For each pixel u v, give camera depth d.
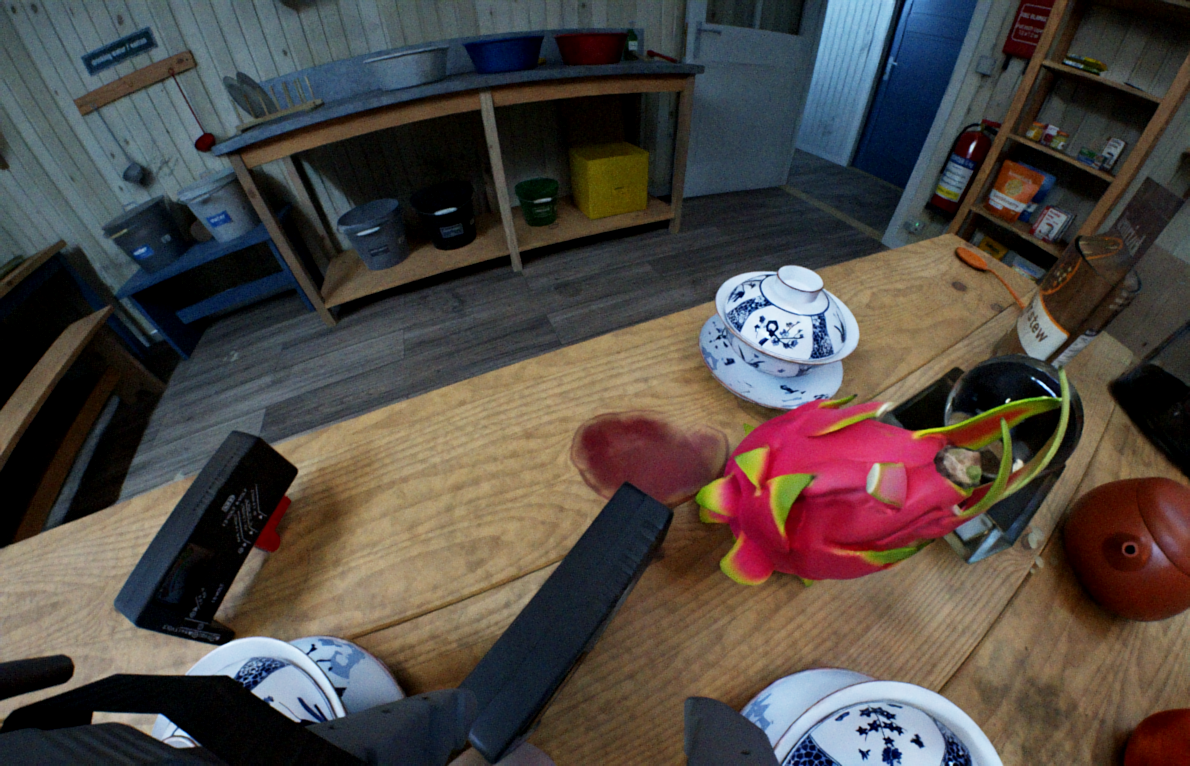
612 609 0.121
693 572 0.176
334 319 1.500
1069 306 0.183
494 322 1.488
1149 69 0.619
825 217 2.253
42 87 0.625
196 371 1.328
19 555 0.137
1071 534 0.151
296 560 0.174
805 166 3.108
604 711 0.134
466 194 1.556
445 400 0.257
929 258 0.410
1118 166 0.843
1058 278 0.199
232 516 0.147
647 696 0.138
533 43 1.198
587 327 1.454
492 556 0.183
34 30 0.503
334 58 1.207
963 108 1.319
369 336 1.450
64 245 0.936
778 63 1.910
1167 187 0.712
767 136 2.276
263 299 1.715
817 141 3.375
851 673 0.126
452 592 0.169
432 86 1.069
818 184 2.744
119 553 0.158
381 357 1.357
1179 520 0.098
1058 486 0.188
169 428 1.098
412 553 0.182
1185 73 0.457
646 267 1.766
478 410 0.251
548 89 1.264
